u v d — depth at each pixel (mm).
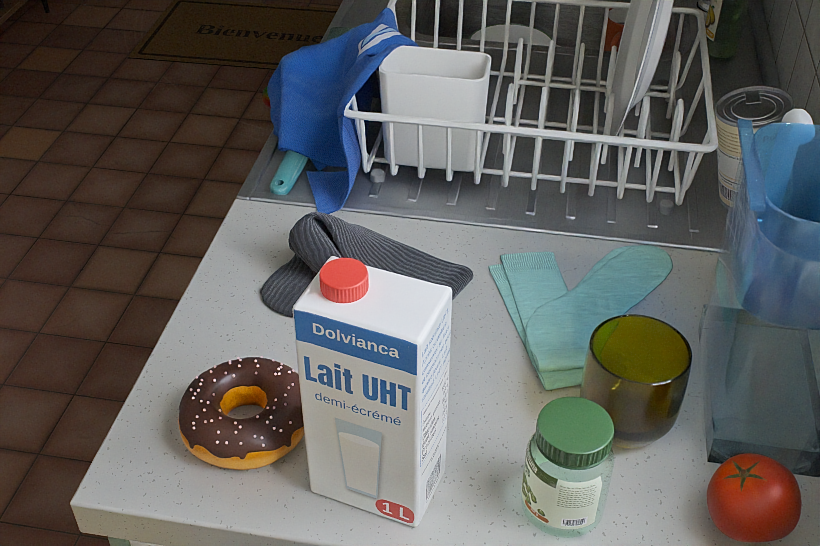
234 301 908
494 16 1647
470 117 998
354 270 626
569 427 671
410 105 1002
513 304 902
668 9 964
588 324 876
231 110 2915
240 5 3455
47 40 3260
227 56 3163
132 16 3400
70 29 3323
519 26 1571
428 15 1550
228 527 718
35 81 3047
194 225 2481
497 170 1058
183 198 2571
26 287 2296
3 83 3037
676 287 924
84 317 2216
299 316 622
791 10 1194
